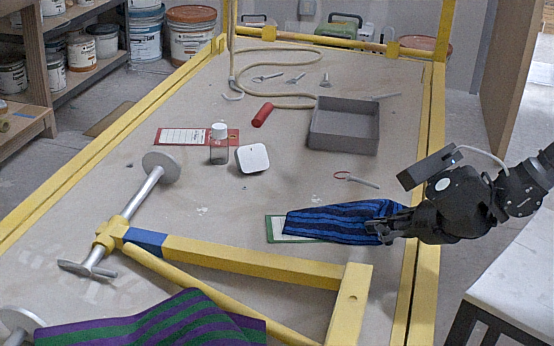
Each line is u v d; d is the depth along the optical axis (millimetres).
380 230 846
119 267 859
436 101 1463
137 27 3494
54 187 1046
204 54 1712
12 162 2503
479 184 718
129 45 3503
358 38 3031
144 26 3498
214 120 1322
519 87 2379
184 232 947
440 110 1413
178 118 1325
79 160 1138
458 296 1827
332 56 1739
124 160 1148
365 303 731
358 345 734
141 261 843
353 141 1186
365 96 1455
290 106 1383
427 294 822
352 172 1136
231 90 1479
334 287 797
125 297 801
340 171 1129
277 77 1569
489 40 3238
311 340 701
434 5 3203
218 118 1332
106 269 853
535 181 704
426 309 793
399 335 748
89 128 2821
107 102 3107
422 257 901
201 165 1142
